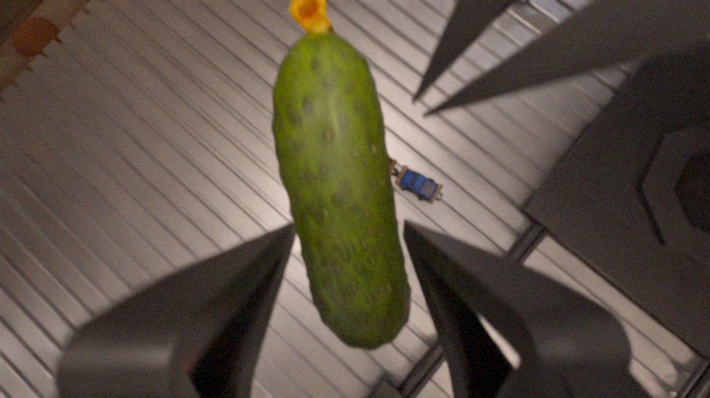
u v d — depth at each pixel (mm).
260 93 432
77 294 412
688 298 355
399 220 405
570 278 399
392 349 388
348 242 96
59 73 450
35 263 419
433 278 99
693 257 351
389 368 397
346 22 438
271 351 393
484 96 79
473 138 412
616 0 56
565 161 378
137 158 429
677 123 377
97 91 443
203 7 464
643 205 368
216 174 422
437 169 418
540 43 66
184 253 412
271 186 417
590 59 62
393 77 427
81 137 436
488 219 400
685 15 51
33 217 426
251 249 85
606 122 381
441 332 89
